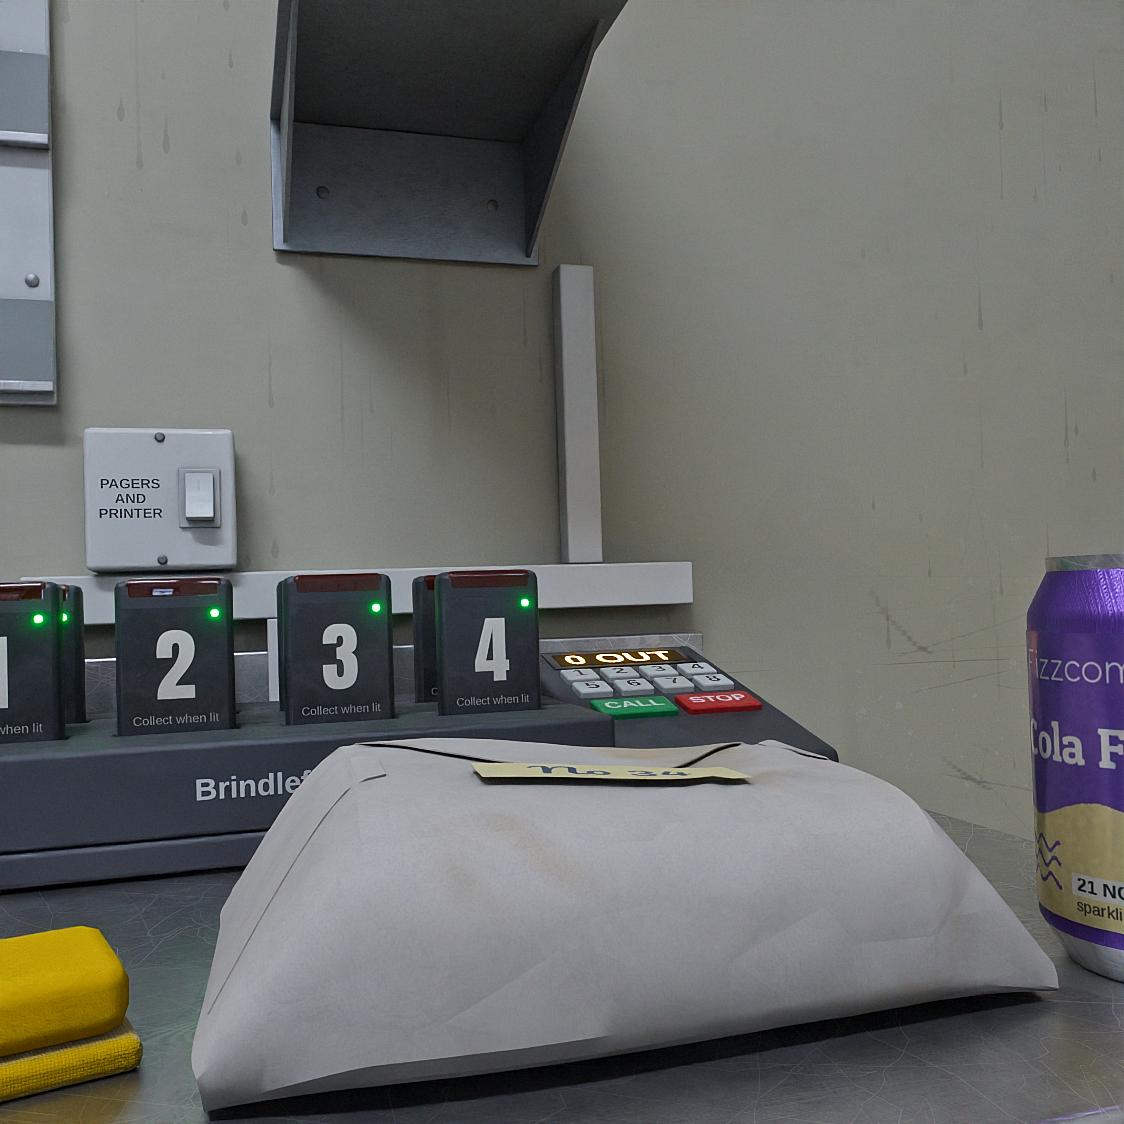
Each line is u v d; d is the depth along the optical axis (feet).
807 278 2.727
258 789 1.466
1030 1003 0.919
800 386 2.710
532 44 2.052
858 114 2.787
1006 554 2.874
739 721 1.838
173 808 1.434
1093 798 0.952
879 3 2.817
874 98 2.802
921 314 2.822
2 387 2.113
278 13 1.918
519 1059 0.771
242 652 2.244
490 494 2.468
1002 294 2.898
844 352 2.751
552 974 0.772
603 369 2.558
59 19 2.235
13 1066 0.798
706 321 2.641
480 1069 0.767
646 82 2.616
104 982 0.835
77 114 2.238
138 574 2.168
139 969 1.078
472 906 0.764
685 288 2.627
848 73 2.782
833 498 2.727
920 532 2.798
